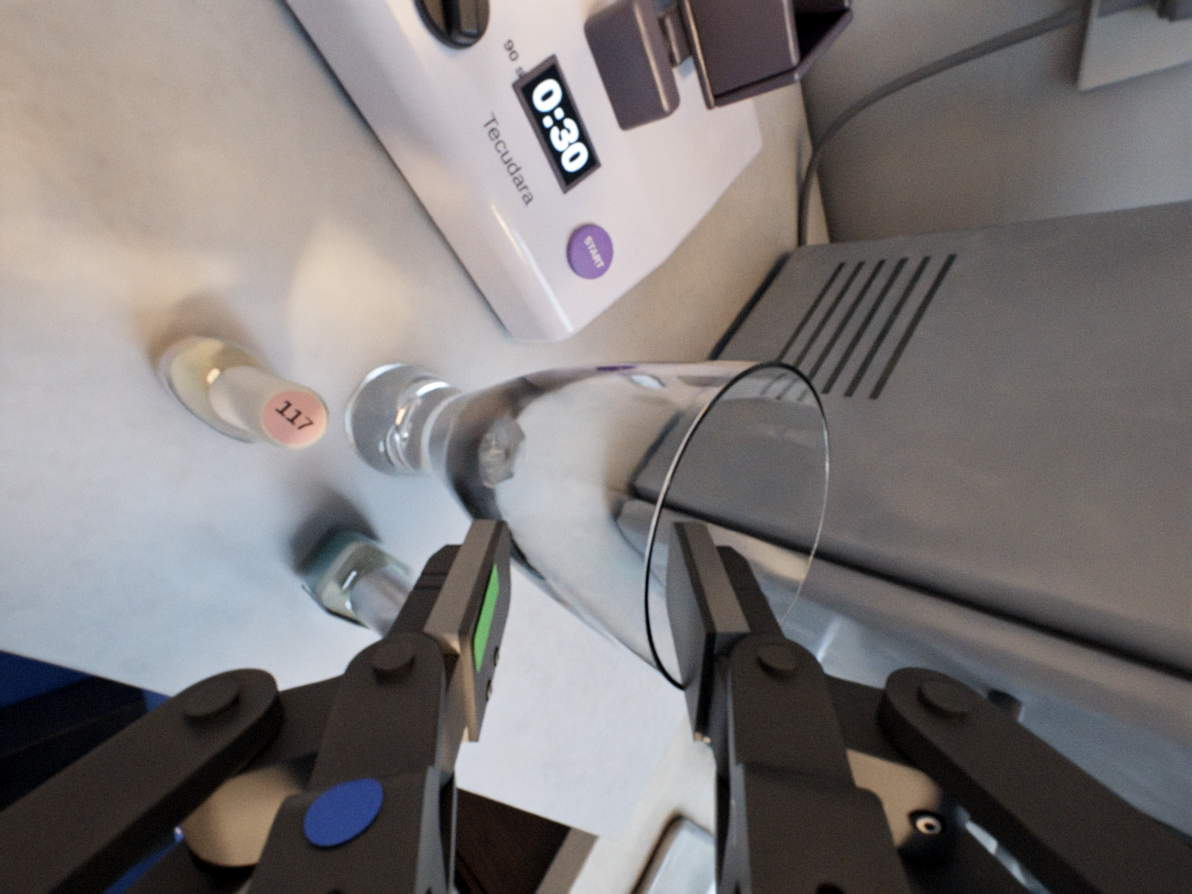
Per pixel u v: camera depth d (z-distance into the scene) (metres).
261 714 0.062
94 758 0.057
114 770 0.056
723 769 0.075
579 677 0.319
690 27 0.169
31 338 0.139
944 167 0.358
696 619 0.084
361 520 0.206
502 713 0.279
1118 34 0.273
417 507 0.221
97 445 0.151
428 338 0.210
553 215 0.186
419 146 0.167
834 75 0.352
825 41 0.169
